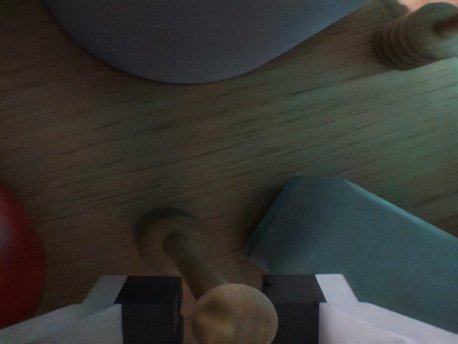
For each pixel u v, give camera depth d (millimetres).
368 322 84
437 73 206
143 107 186
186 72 147
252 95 193
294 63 195
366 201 165
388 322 83
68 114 181
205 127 190
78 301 183
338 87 199
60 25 162
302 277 106
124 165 185
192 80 162
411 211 205
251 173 193
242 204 193
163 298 96
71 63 181
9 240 134
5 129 178
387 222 167
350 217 164
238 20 92
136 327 94
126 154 185
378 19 201
